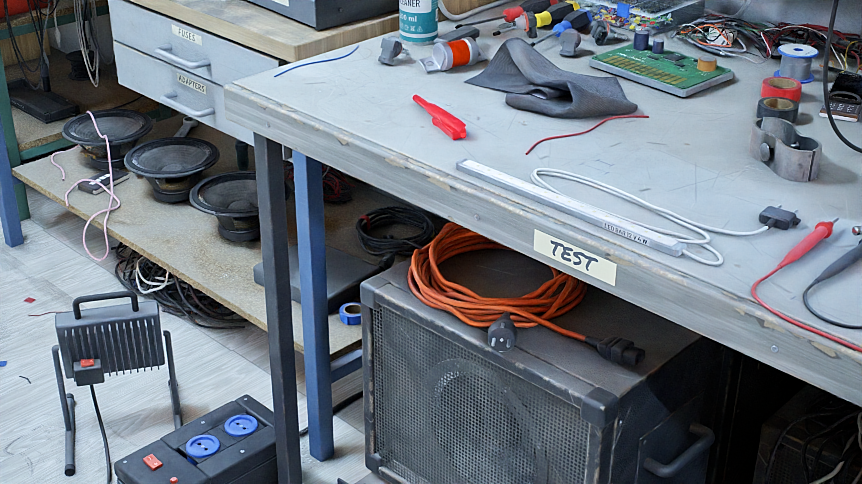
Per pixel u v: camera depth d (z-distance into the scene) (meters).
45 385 2.363
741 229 1.250
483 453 1.626
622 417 1.466
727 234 1.240
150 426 2.247
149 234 2.506
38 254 2.837
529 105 1.527
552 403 1.527
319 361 2.053
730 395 1.786
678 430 1.598
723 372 1.768
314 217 1.922
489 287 1.669
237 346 2.491
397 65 1.689
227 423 2.028
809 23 1.808
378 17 1.885
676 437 1.601
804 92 1.604
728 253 1.204
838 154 1.423
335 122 1.502
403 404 1.718
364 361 1.739
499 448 1.695
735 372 1.770
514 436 1.566
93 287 2.702
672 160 1.405
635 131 1.482
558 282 1.610
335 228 2.535
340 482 1.829
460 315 1.576
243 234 2.460
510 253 1.757
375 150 1.430
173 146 2.695
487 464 1.628
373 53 1.734
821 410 1.734
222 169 2.796
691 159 1.408
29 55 3.447
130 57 2.126
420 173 1.382
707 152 1.426
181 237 2.495
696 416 1.627
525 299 1.598
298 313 2.230
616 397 1.440
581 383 1.465
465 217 1.352
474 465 1.649
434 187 1.373
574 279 1.651
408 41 1.766
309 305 2.000
